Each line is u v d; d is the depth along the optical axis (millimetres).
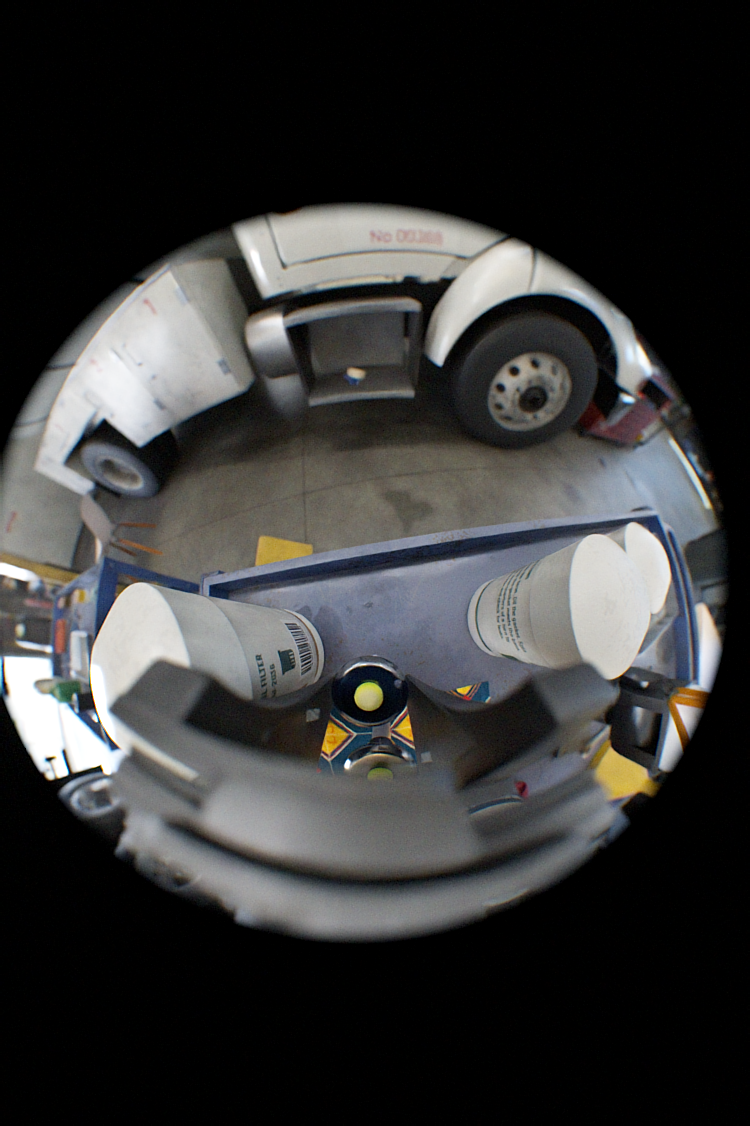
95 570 341
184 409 830
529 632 104
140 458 1125
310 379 908
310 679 175
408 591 226
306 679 162
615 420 527
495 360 588
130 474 1405
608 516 171
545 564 102
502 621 137
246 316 570
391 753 94
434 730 63
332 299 642
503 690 181
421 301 616
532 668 181
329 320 634
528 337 395
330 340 765
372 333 718
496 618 146
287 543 1084
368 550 202
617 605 52
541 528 185
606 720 90
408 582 228
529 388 651
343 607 230
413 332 584
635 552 78
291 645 146
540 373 541
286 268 290
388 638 216
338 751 185
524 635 109
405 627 216
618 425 791
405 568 233
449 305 400
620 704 73
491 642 161
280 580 246
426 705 76
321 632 226
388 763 92
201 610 82
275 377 932
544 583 95
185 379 635
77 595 338
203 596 101
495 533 190
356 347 815
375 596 229
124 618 54
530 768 141
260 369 808
